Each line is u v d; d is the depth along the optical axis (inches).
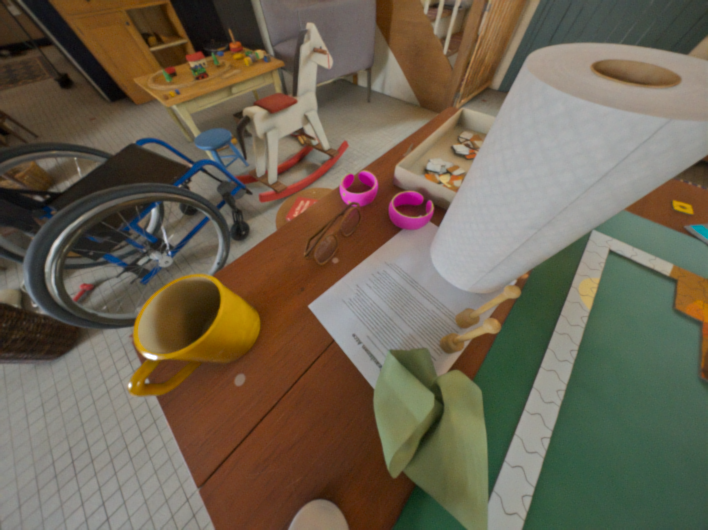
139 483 27.95
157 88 53.60
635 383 9.10
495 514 7.14
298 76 45.93
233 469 8.07
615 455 7.91
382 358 9.99
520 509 7.19
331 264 12.85
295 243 13.78
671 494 7.35
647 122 4.15
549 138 5.27
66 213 22.41
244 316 9.33
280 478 7.91
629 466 7.75
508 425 8.46
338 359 10.02
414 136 20.30
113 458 29.36
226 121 80.68
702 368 9.25
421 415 6.26
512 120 6.00
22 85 106.34
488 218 7.82
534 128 5.46
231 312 8.32
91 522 26.19
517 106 5.81
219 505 7.58
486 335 10.42
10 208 27.62
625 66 5.65
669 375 9.23
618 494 7.38
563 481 7.59
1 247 32.16
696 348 9.77
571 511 7.20
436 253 12.01
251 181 56.03
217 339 7.86
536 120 5.36
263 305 11.57
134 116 84.98
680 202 14.67
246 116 42.16
